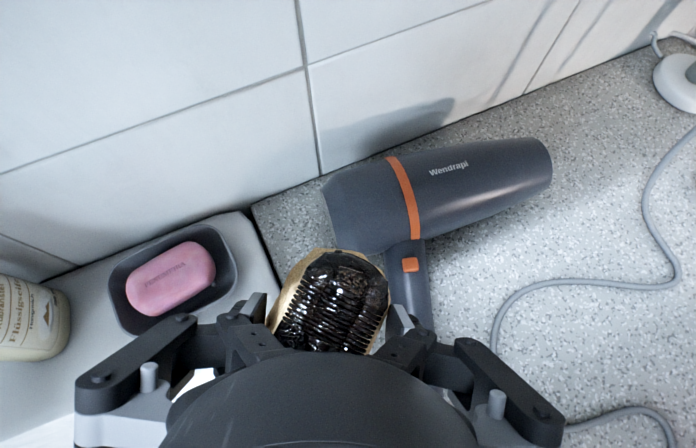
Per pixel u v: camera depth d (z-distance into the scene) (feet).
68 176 0.886
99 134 0.819
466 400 0.501
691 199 1.318
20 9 0.566
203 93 0.840
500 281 1.226
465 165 1.071
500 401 0.394
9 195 0.862
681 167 1.362
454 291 1.217
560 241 1.271
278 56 0.838
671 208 1.307
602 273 1.231
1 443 1.065
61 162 0.842
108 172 0.928
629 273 1.230
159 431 0.341
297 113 1.030
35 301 1.034
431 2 0.887
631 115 1.443
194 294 1.114
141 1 0.625
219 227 1.264
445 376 0.521
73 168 0.871
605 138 1.409
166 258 1.114
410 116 1.284
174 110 0.847
